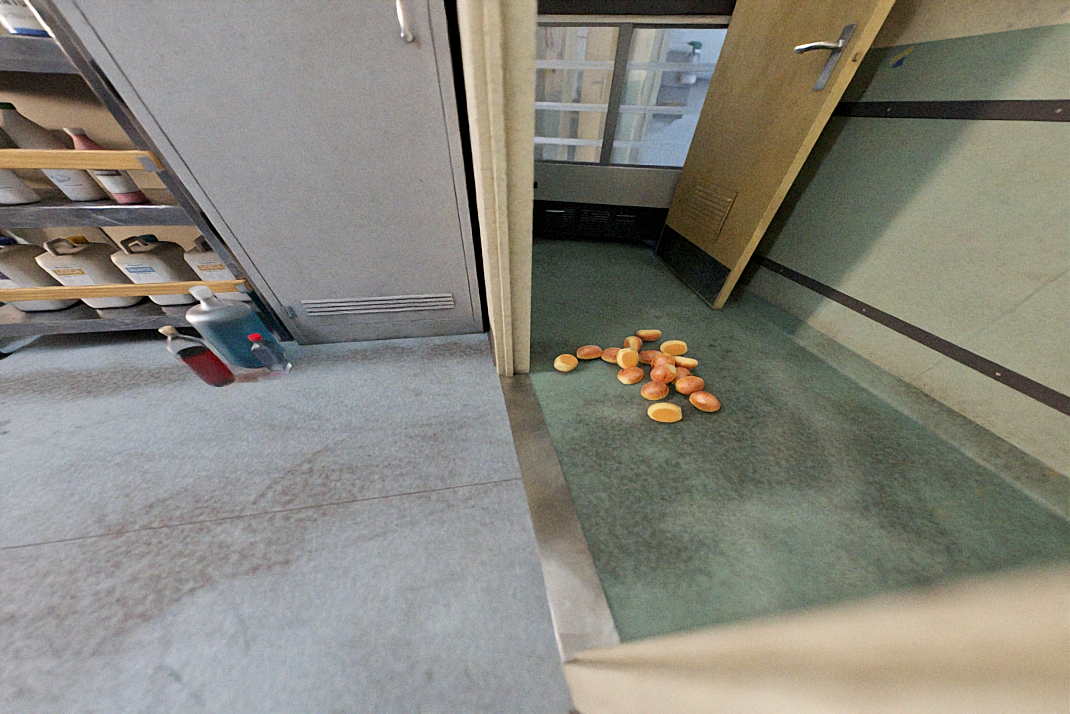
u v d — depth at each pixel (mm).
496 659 582
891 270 1089
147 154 829
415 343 1350
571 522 777
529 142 673
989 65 836
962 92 886
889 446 991
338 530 750
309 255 1057
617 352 1256
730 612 647
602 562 713
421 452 926
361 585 666
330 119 818
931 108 941
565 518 784
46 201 1030
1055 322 799
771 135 1248
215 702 531
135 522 752
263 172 876
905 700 61
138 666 562
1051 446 831
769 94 1250
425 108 832
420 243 1087
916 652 81
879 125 1064
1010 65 806
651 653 248
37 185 1170
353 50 738
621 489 852
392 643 596
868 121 1089
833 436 1016
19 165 806
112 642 586
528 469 888
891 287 1096
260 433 962
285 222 974
